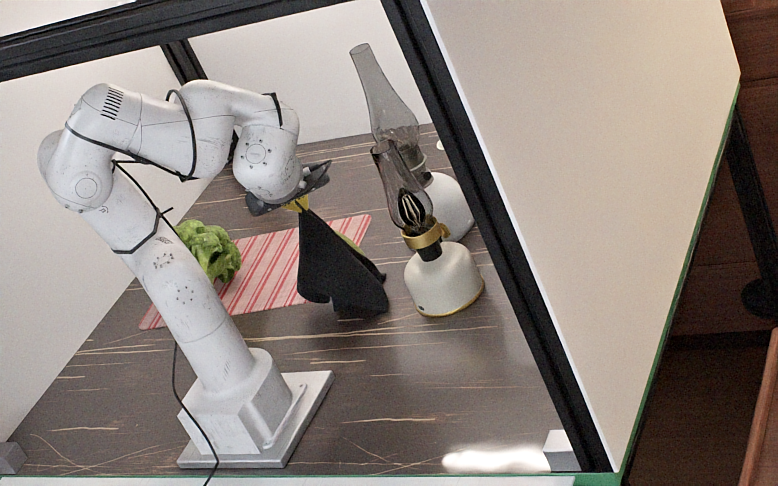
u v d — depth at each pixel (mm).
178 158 1616
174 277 1671
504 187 1284
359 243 2150
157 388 2024
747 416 2735
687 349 2981
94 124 1557
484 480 1561
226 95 1642
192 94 1631
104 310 2297
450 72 1217
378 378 1816
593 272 1468
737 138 2153
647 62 1709
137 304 2284
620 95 1604
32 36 1399
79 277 2251
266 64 2481
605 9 1588
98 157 1577
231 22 1273
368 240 2150
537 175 1357
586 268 1451
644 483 2693
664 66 1771
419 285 1862
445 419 1682
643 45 1701
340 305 1987
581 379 1408
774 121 2493
